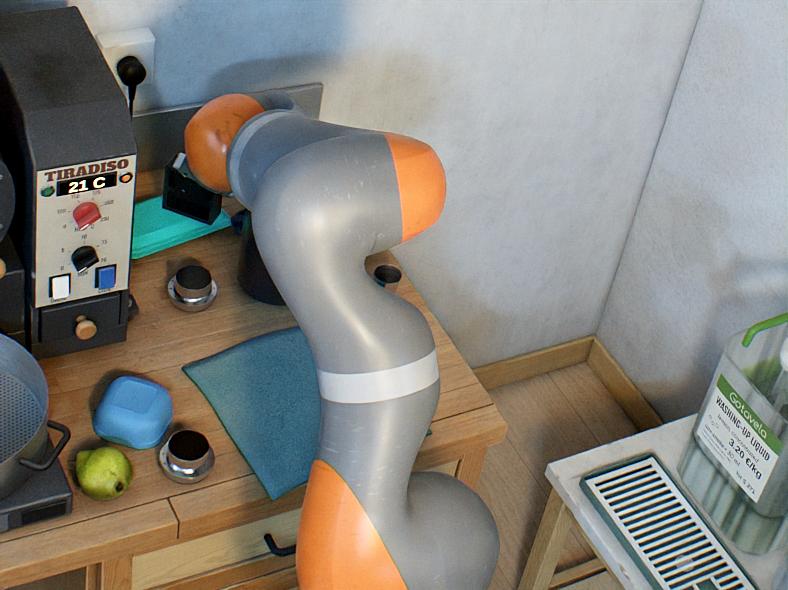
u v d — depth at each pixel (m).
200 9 2.294
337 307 1.559
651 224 3.162
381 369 1.572
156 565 1.925
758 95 2.810
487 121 2.791
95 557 1.798
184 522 1.849
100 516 1.824
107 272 1.961
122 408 1.923
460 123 2.756
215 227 2.311
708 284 3.017
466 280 3.039
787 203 2.777
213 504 1.879
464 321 3.117
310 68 2.484
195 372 2.057
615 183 3.113
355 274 1.573
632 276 3.247
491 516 1.672
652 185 3.140
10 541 1.760
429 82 2.651
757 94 2.812
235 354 2.103
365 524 1.558
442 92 2.683
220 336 2.133
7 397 1.887
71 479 1.861
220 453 1.952
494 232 2.996
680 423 2.696
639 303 3.237
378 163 1.582
